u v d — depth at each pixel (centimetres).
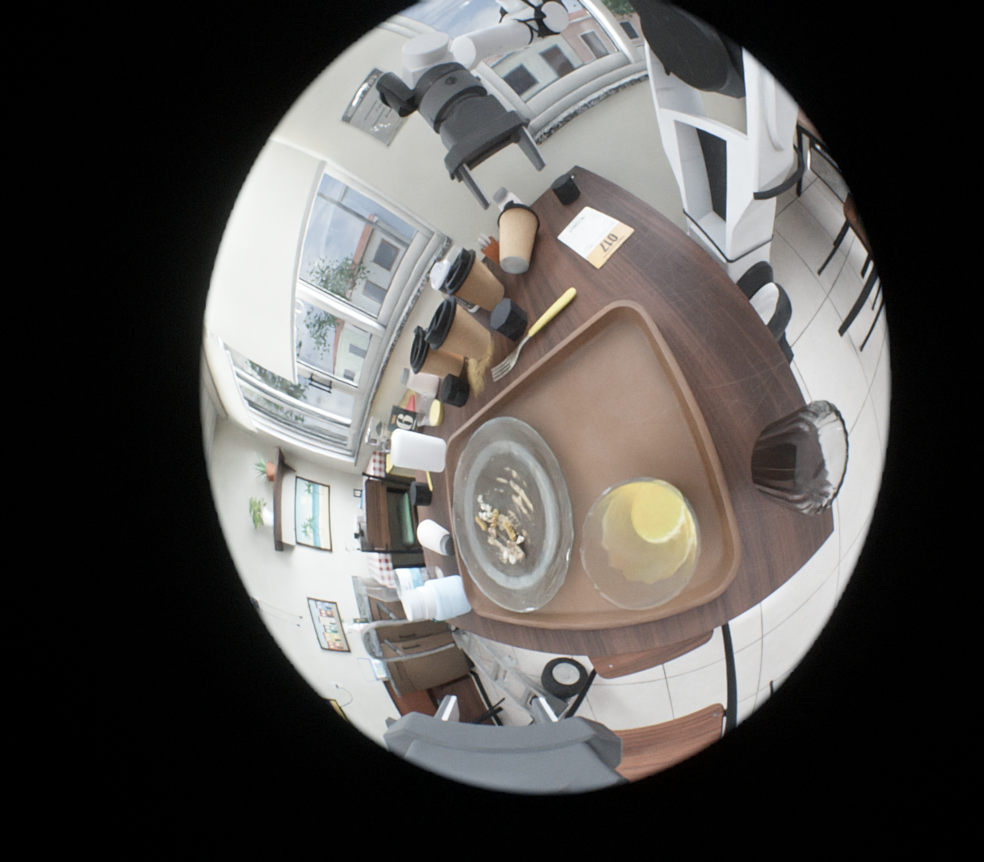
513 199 39.9
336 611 55.1
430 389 51.3
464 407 42.7
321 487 105.1
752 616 27.0
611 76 24.7
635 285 25.2
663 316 22.0
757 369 13.9
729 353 16.3
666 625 12.4
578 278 31.6
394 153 27.4
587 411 25.2
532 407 30.6
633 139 40.2
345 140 15.4
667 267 22.7
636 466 20.0
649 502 16.2
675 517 14.4
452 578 30.5
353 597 79.4
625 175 50.4
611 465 21.7
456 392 40.1
